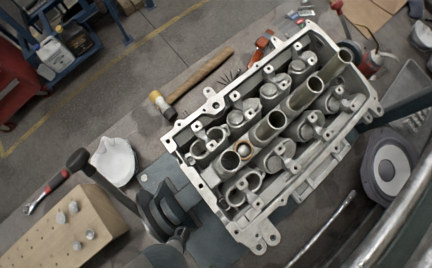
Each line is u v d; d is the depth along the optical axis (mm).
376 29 640
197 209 494
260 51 601
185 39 1690
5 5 1029
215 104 336
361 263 167
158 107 549
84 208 417
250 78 348
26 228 490
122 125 566
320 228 483
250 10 1764
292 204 491
